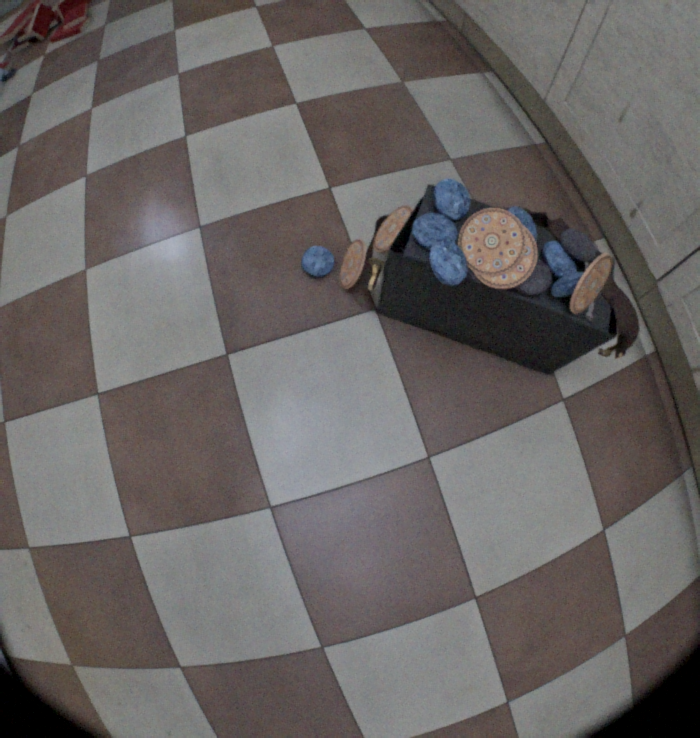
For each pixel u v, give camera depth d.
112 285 0.896
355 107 1.059
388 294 0.758
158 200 0.970
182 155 1.016
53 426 0.787
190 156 1.013
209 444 0.783
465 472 0.761
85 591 0.664
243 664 0.627
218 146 1.021
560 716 0.541
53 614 0.633
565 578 0.674
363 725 0.573
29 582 0.655
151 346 0.848
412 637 0.650
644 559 0.668
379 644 0.646
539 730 0.532
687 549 0.660
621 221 0.850
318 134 1.026
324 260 0.880
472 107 1.065
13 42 1.377
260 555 0.712
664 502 0.709
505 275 0.573
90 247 0.932
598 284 0.555
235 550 0.714
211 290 0.888
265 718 0.578
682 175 0.565
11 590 0.640
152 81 1.132
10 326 0.865
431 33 1.190
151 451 0.776
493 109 1.064
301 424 0.796
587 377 0.815
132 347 0.848
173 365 0.835
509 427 0.787
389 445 0.782
